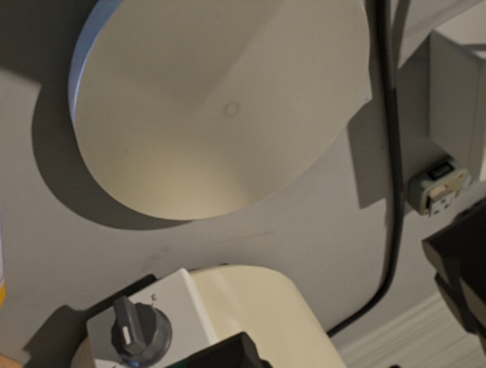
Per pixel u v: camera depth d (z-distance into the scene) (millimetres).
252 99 173
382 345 428
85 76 144
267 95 175
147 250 241
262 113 180
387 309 418
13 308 235
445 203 280
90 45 139
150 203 192
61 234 212
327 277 332
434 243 56
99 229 218
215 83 163
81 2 146
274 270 272
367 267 344
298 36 161
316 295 345
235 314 226
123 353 201
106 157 168
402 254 350
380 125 237
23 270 219
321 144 204
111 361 216
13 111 163
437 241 56
